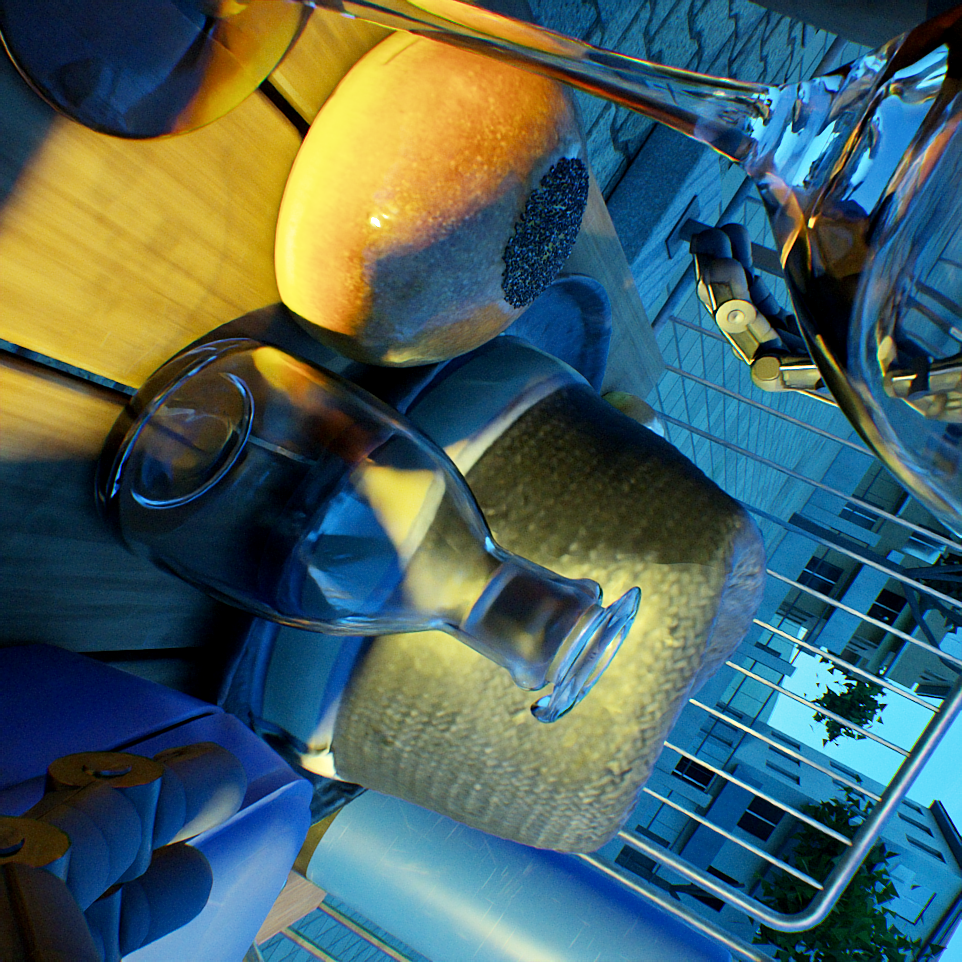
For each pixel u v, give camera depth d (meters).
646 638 0.303
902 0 0.216
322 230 0.213
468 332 0.242
